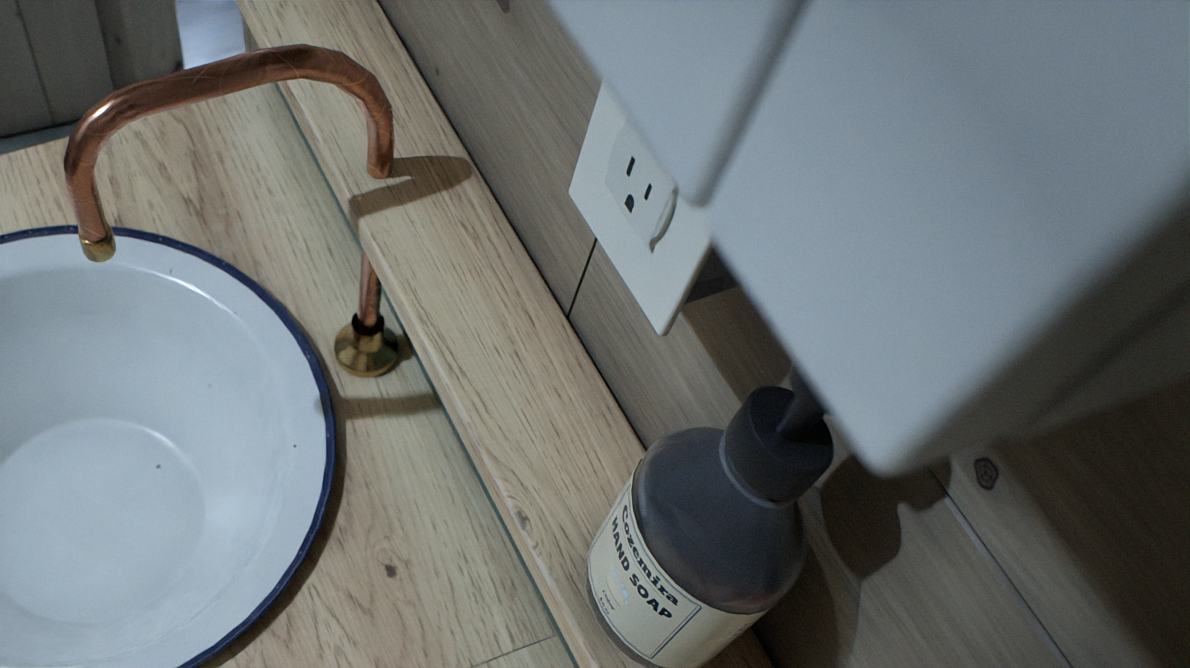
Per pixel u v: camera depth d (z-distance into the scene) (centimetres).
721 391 38.6
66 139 73.0
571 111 41.8
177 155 72.5
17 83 172.8
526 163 47.1
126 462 73.2
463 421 45.7
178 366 71.4
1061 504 26.0
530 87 44.3
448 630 58.2
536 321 47.8
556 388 46.3
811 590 37.5
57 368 72.5
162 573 69.8
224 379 69.7
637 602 37.1
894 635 33.9
